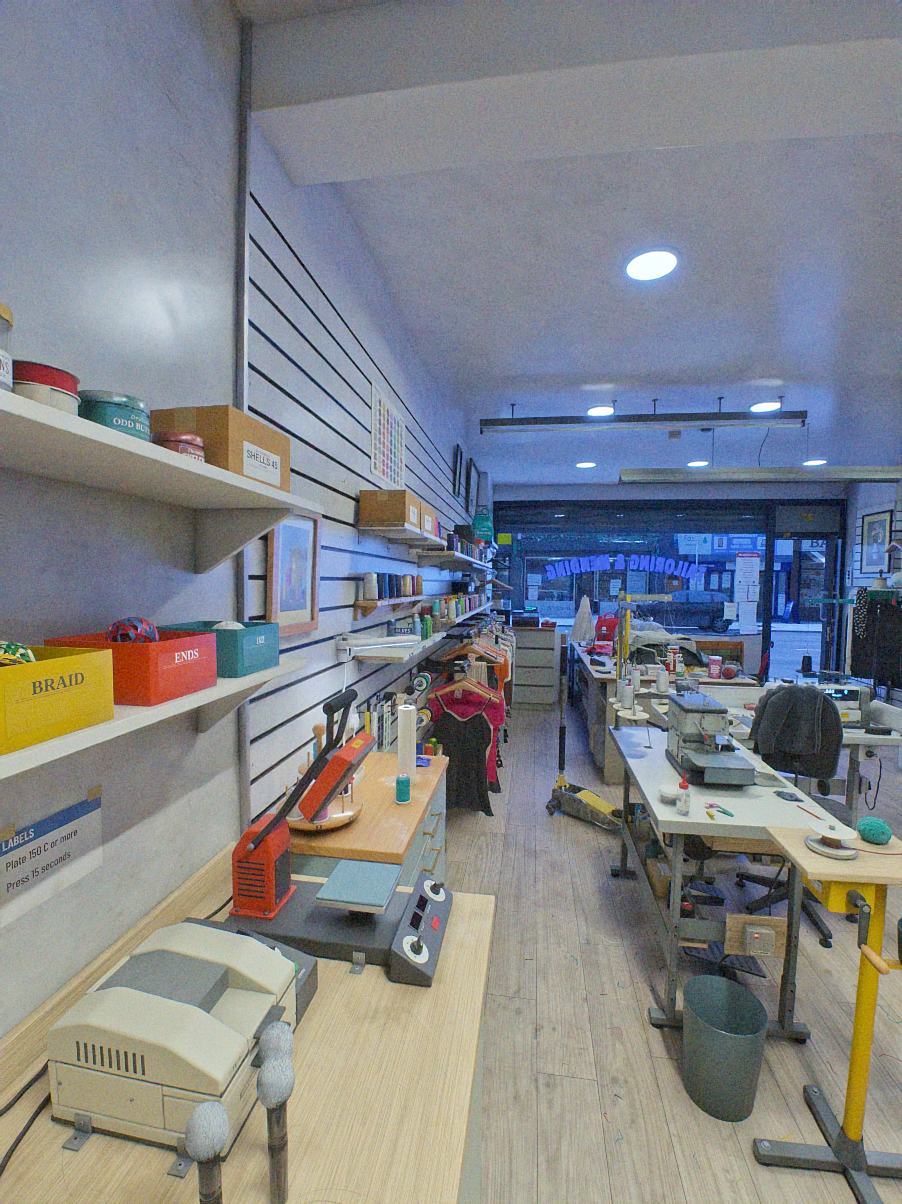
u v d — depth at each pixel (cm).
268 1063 52.1
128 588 87.4
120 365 84.2
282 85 114.3
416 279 219.2
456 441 441.8
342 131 121.2
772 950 163.0
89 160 76.2
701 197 167.8
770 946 163.0
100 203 78.7
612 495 674.3
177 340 97.7
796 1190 123.0
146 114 87.0
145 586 91.4
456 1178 55.7
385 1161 57.4
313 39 112.7
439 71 108.8
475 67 107.7
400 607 258.2
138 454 57.9
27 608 69.4
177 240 96.5
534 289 225.5
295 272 141.3
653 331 261.3
